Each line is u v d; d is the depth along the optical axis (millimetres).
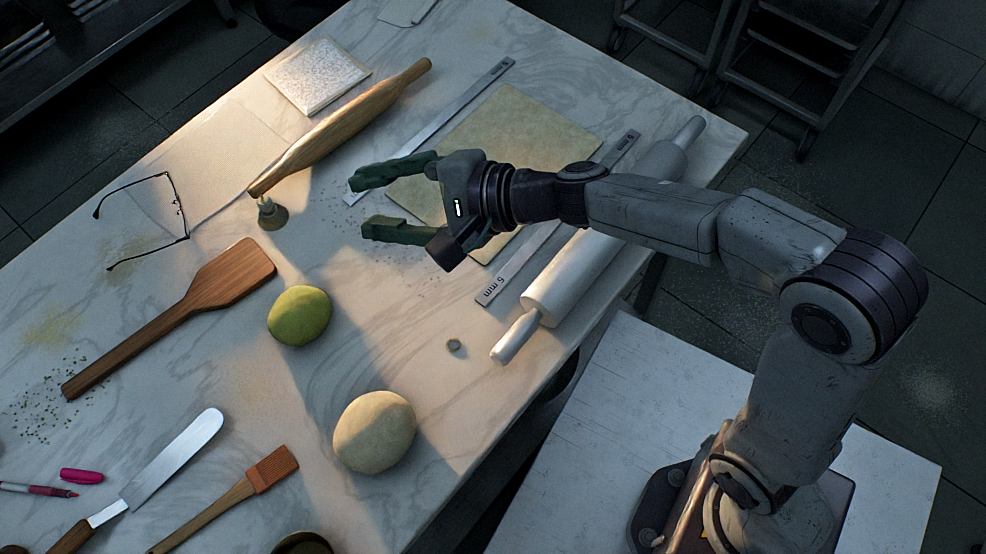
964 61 2078
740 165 2105
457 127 1088
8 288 972
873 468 974
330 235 1002
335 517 809
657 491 924
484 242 615
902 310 368
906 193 2041
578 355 1521
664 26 2409
